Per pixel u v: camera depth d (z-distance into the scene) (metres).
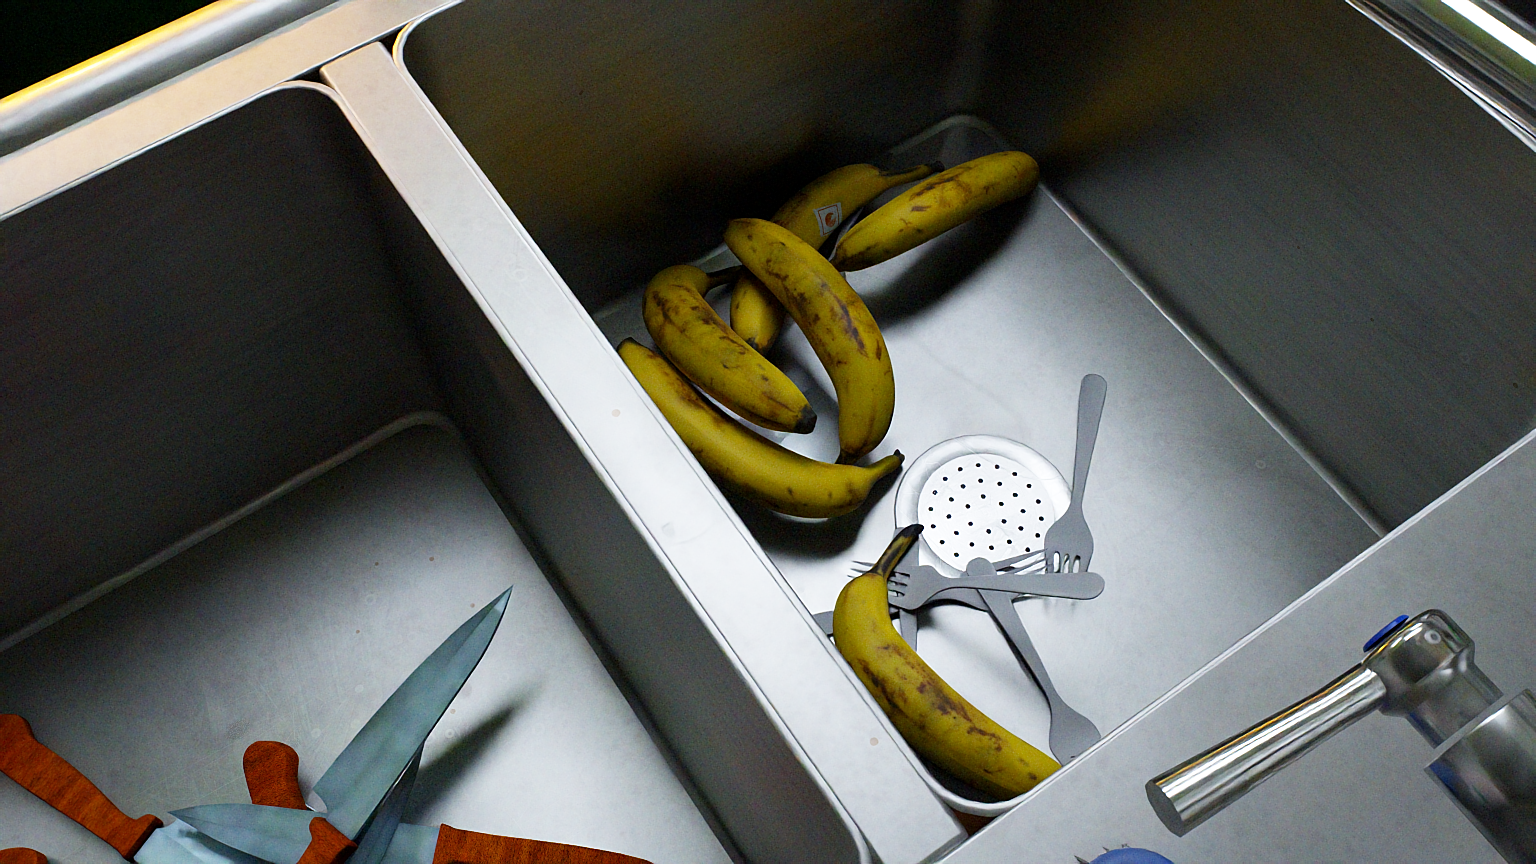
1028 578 0.823
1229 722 0.542
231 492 0.906
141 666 0.875
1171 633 0.877
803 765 0.537
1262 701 0.546
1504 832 0.389
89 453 0.807
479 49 0.753
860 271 1.006
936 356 0.972
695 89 0.878
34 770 0.827
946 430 0.945
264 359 0.833
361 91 0.695
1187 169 0.895
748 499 0.873
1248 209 0.865
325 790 0.792
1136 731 0.541
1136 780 0.533
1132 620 0.882
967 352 0.974
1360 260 0.805
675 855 0.818
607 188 0.899
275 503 0.926
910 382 0.963
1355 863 0.517
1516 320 0.731
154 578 0.903
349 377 0.890
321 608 0.892
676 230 0.975
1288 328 0.889
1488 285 0.735
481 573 0.901
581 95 0.824
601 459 0.599
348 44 0.709
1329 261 0.827
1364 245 0.796
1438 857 0.518
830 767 0.536
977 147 1.056
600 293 0.978
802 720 0.545
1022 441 0.941
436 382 0.915
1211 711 0.545
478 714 0.859
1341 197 0.793
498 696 0.864
